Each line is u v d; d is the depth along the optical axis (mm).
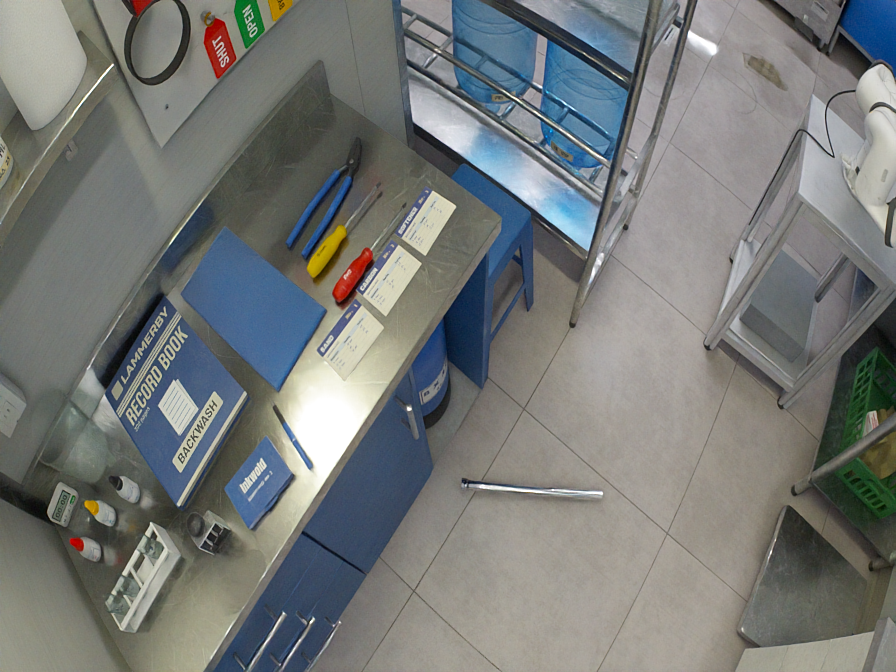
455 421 1657
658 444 1734
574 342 1867
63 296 734
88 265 767
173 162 862
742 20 2557
